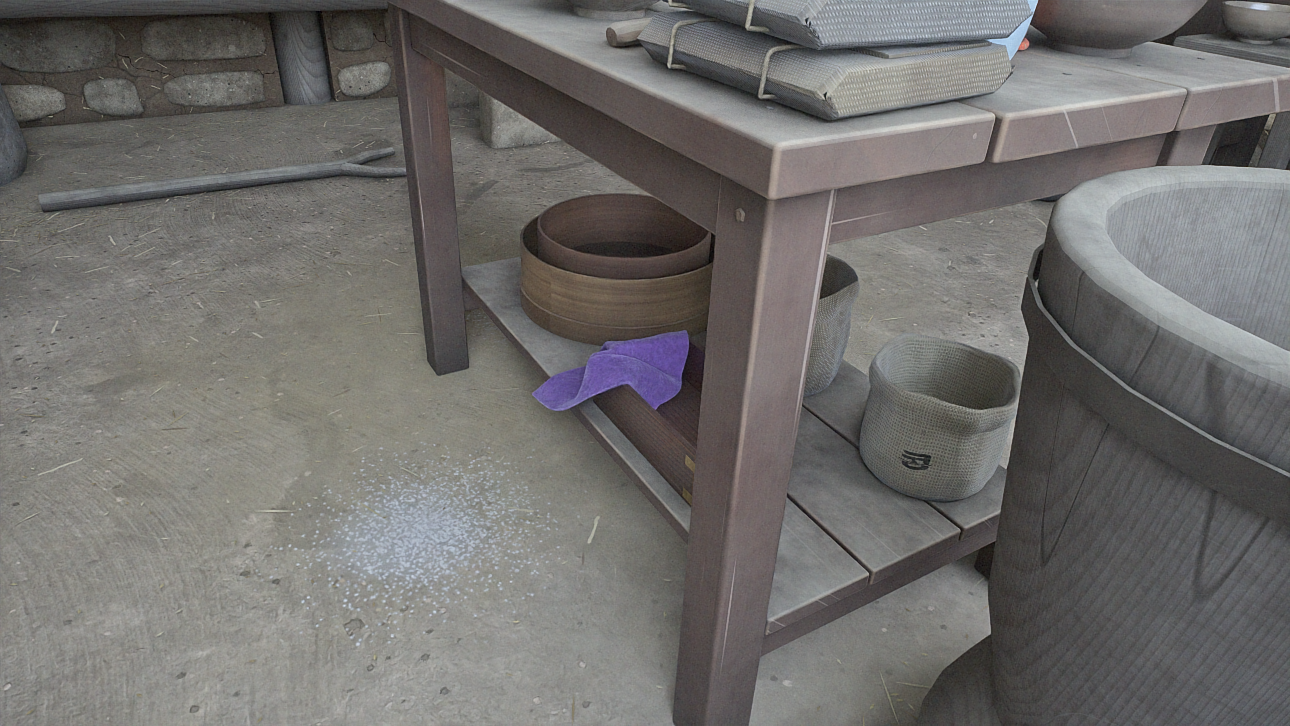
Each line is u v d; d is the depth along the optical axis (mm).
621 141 651
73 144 2253
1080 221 462
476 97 2766
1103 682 459
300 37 2599
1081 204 486
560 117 736
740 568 651
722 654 697
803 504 855
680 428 947
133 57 2416
